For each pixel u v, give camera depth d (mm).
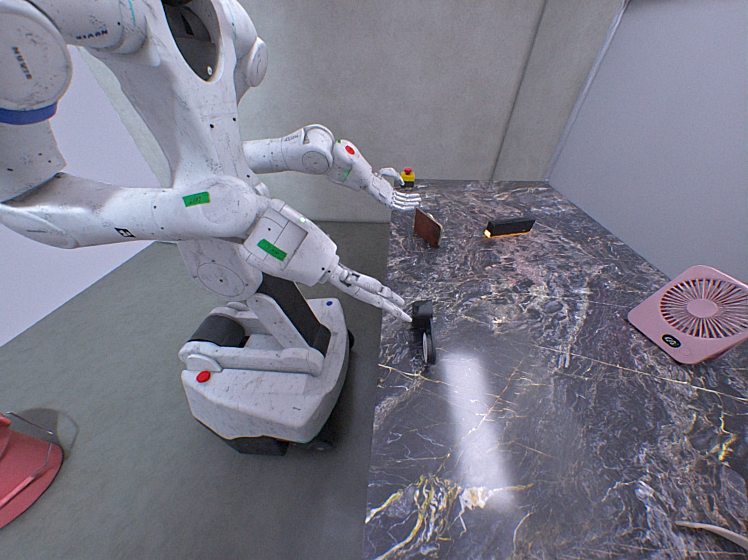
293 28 1566
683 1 685
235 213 315
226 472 931
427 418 411
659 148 724
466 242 828
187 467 944
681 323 485
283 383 809
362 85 1731
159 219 340
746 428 399
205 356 794
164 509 855
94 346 1361
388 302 459
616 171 861
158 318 1511
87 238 371
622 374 468
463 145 1935
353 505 858
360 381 1198
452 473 355
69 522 834
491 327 554
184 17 367
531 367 480
